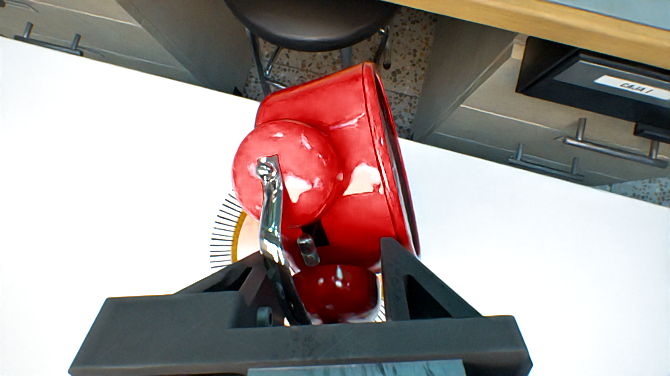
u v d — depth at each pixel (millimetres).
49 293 373
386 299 115
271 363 69
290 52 1212
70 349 367
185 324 76
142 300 81
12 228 379
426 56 1201
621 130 549
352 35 551
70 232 378
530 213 370
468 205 372
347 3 544
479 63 557
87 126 388
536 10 274
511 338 68
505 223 369
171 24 717
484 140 774
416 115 1145
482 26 596
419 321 72
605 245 365
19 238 378
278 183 105
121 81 391
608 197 370
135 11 609
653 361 354
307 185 106
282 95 148
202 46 861
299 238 120
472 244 368
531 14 276
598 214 368
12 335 369
